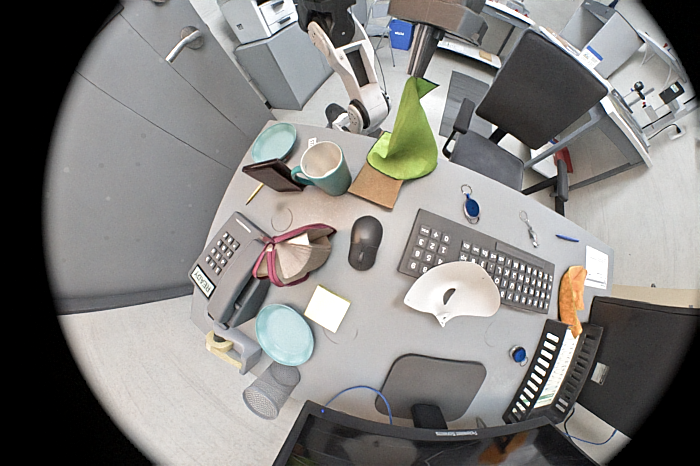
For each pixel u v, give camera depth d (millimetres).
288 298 264
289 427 146
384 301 265
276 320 248
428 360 223
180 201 292
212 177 383
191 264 362
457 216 301
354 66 422
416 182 318
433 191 313
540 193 1106
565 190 397
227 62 250
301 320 250
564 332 179
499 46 1269
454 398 197
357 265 258
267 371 220
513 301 238
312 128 355
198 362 166
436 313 241
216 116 312
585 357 171
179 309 249
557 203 1056
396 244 289
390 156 304
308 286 271
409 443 92
